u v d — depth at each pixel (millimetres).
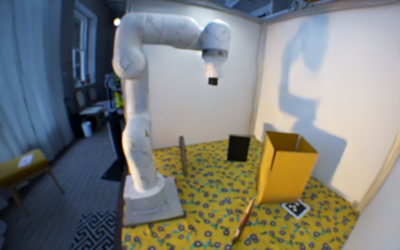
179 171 599
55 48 1062
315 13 490
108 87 1085
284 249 289
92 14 1993
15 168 423
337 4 375
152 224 329
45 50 908
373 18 287
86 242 524
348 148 459
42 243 354
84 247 487
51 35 946
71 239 487
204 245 299
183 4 556
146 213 347
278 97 805
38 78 851
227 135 966
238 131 1003
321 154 578
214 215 405
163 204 391
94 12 2012
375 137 358
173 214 368
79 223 623
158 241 282
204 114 831
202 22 638
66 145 1440
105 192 1033
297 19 594
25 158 541
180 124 776
